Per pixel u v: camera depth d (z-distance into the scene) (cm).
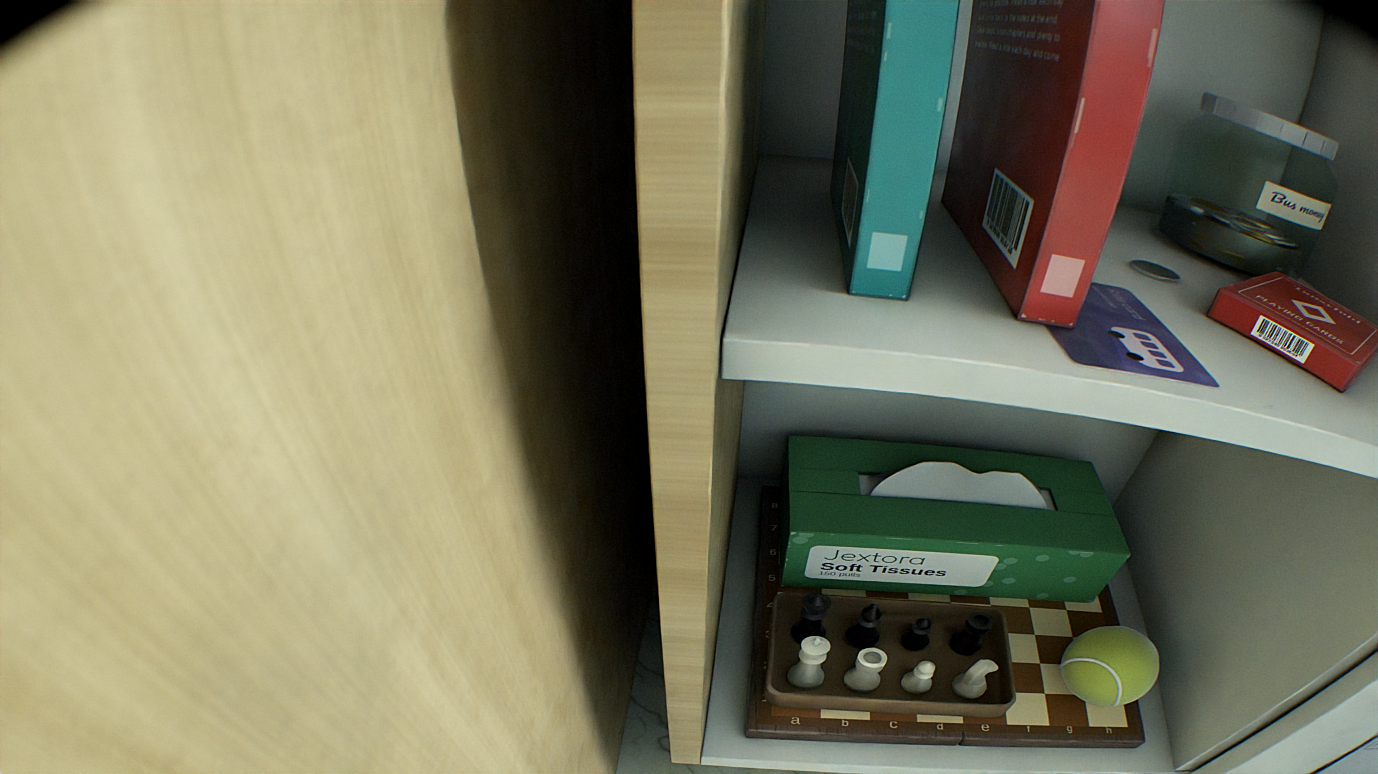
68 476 6.4
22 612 6.0
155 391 7.5
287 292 9.6
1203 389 20.1
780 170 32.7
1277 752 39.2
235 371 9.0
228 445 9.4
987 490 51.3
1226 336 23.0
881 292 21.9
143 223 5.9
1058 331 21.4
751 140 25.1
